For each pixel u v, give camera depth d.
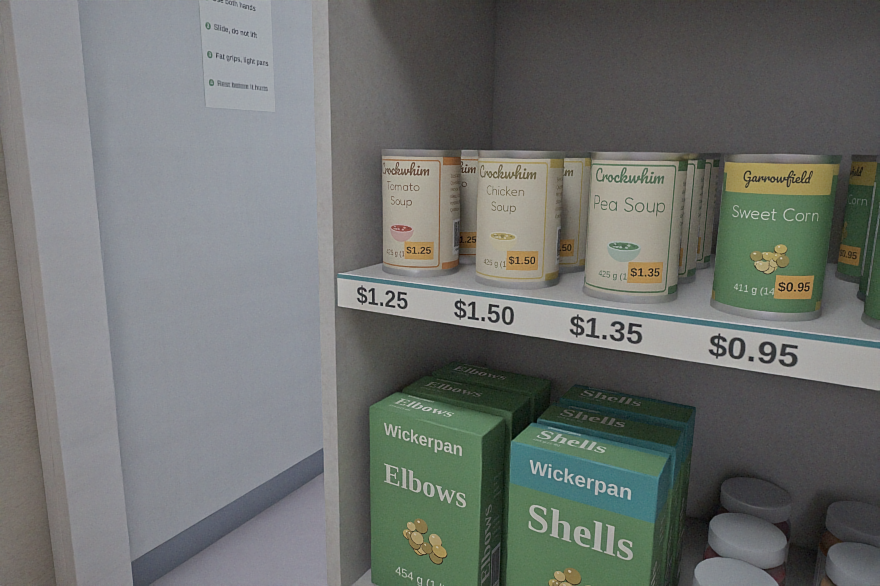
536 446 0.559
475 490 0.593
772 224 0.441
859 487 0.715
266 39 2.037
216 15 1.862
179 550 1.958
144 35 1.676
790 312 0.449
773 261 0.445
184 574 1.923
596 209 0.506
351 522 0.666
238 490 2.151
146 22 1.677
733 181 0.459
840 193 0.676
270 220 2.142
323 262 0.600
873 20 0.638
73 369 1.504
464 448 0.591
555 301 0.496
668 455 0.546
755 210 0.446
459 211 0.611
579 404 0.661
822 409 0.720
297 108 2.194
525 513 0.575
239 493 2.157
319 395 2.469
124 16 1.623
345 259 0.609
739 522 0.612
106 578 1.641
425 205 0.579
